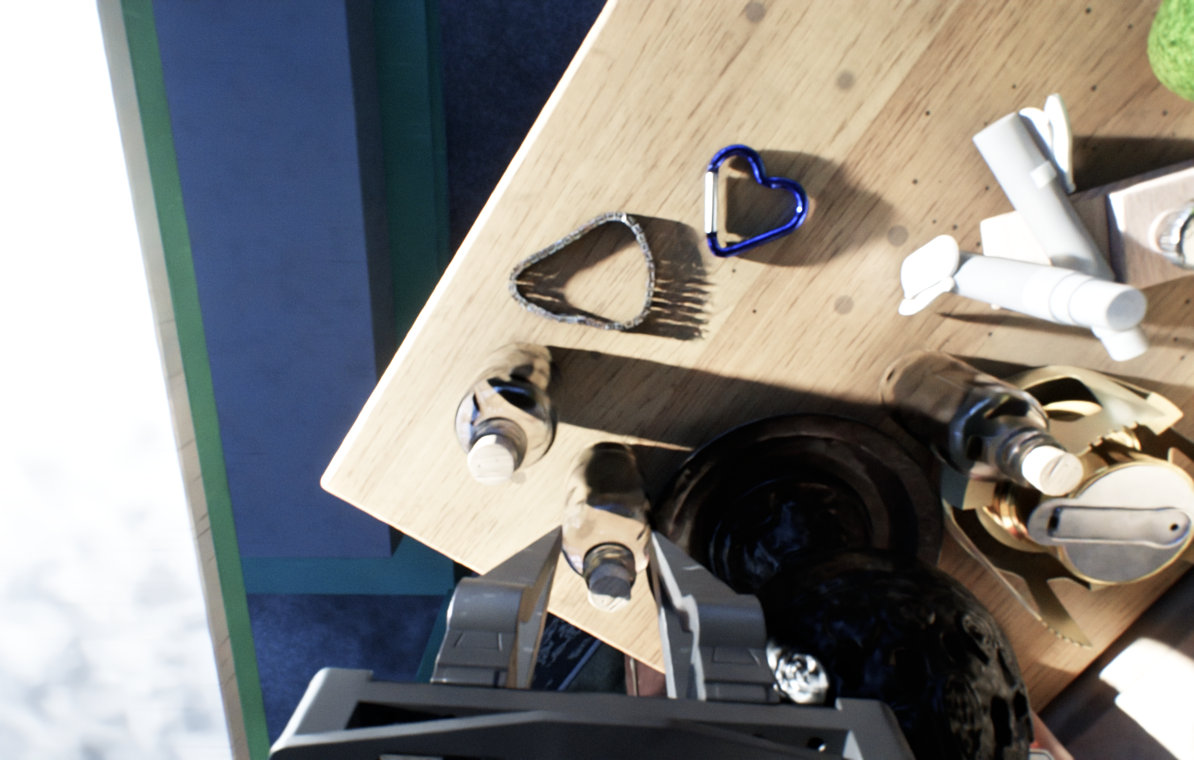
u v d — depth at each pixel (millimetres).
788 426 305
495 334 302
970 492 296
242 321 842
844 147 281
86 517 337
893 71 273
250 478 906
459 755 143
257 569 1062
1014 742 189
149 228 303
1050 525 275
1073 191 288
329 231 811
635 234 290
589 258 293
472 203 1113
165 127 315
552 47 1045
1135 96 277
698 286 297
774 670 213
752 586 325
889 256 295
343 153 785
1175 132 281
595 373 309
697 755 142
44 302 304
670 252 293
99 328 308
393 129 872
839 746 160
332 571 1065
